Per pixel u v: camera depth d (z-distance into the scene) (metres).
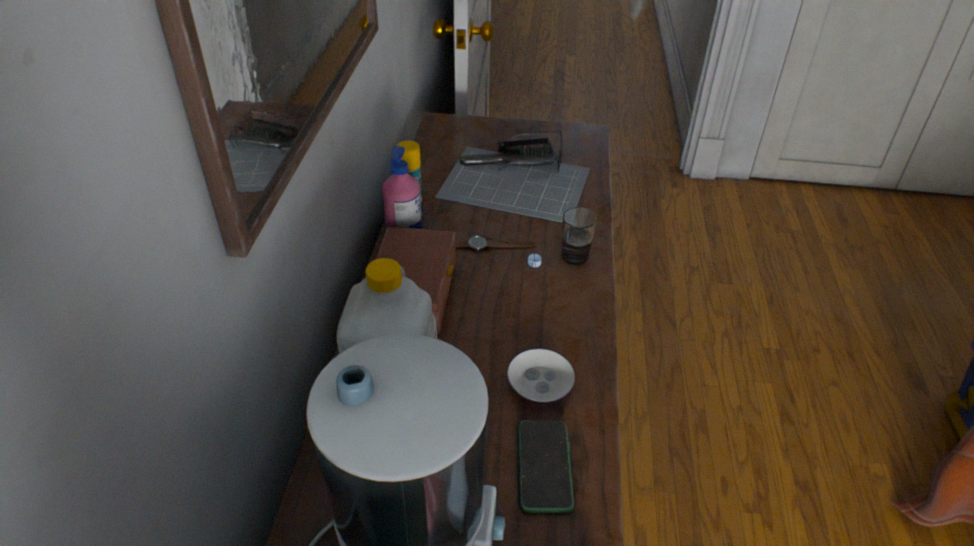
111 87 0.585
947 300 2.503
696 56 3.200
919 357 2.290
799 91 2.784
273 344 1.018
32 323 0.514
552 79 3.771
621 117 3.470
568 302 1.281
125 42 0.598
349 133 1.312
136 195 0.638
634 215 2.857
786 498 1.892
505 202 1.507
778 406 2.131
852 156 2.953
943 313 2.451
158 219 0.680
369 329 0.919
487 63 2.714
